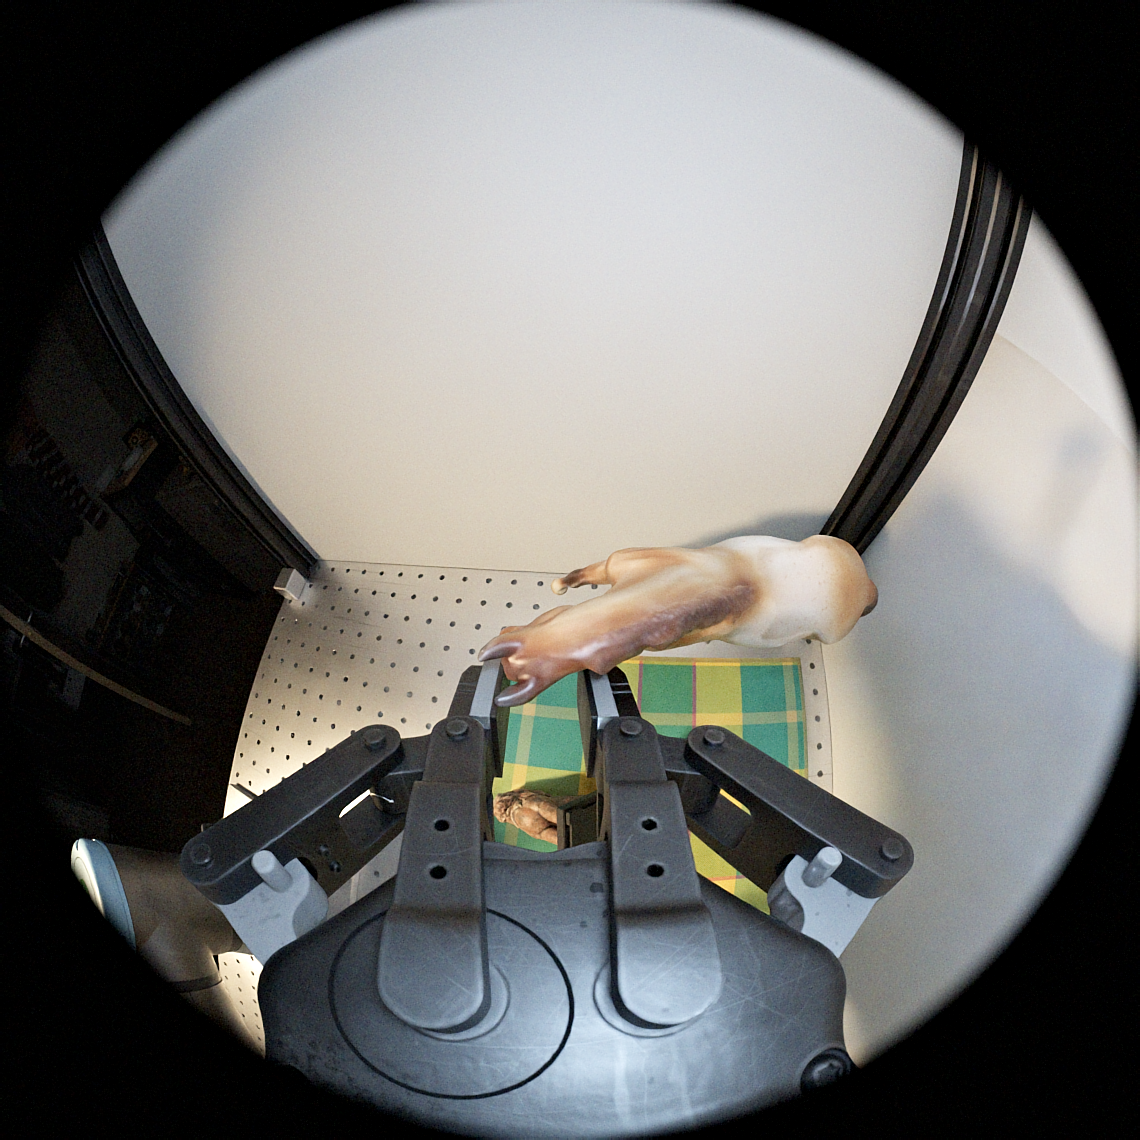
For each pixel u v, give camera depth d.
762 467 0.227
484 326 0.170
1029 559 0.079
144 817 0.744
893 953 0.073
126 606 1.225
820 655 0.294
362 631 0.350
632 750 0.073
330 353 0.180
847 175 0.067
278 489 0.298
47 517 0.547
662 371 0.183
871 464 0.190
